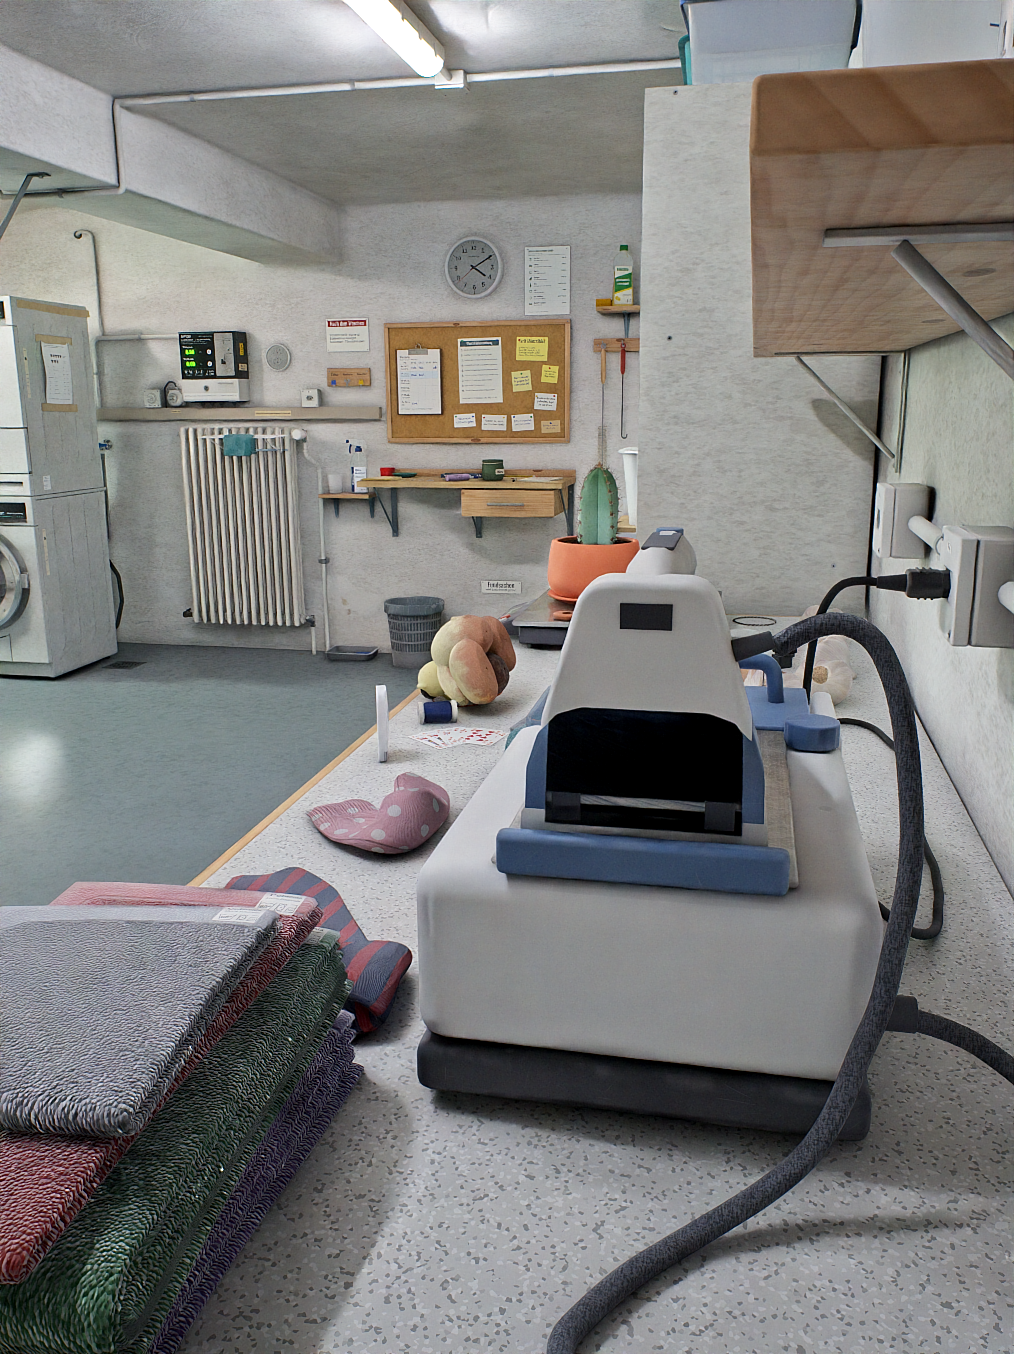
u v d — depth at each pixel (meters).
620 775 0.531
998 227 0.438
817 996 0.520
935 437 1.299
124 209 3.811
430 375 5.274
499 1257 0.478
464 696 1.313
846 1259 0.476
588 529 1.762
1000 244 0.499
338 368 5.369
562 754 0.535
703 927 0.524
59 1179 0.384
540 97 3.384
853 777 1.086
